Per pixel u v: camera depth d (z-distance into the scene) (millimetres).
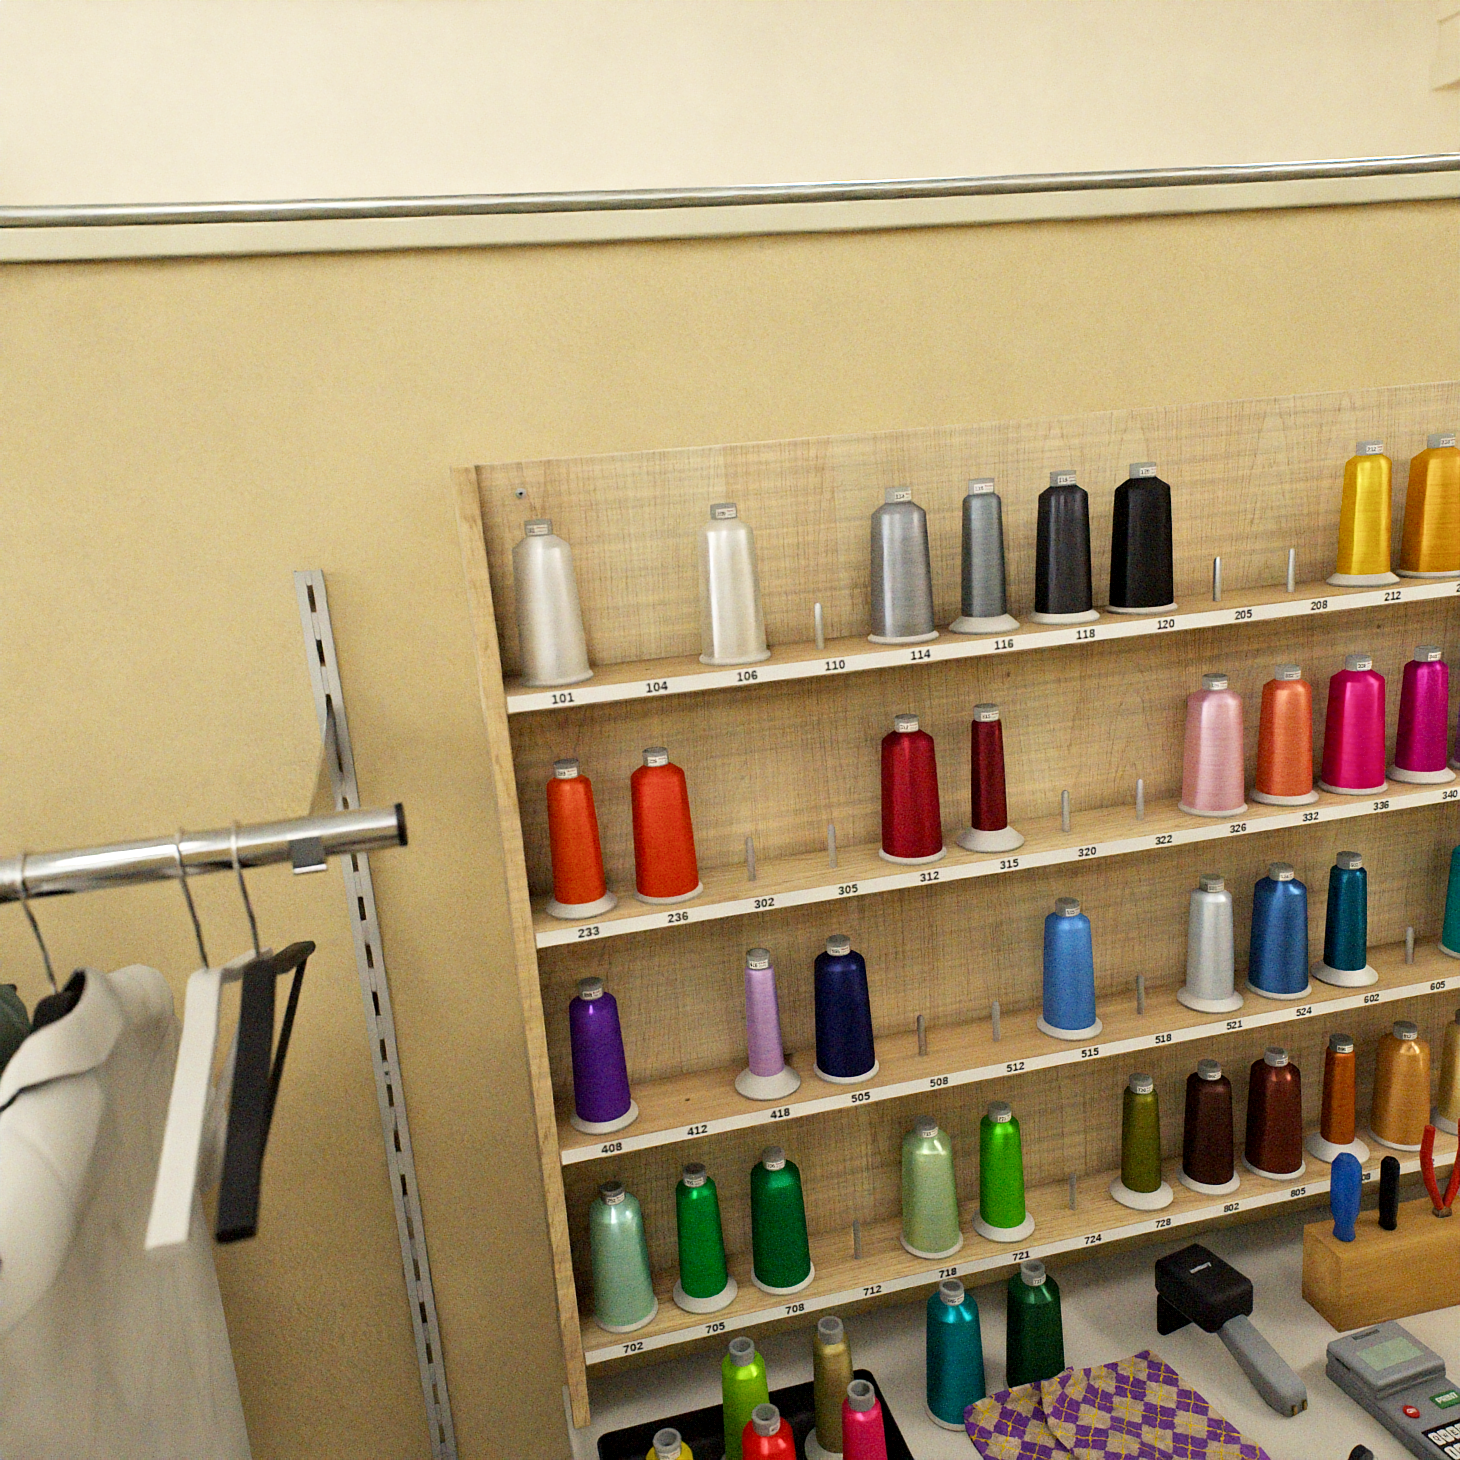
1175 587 1329
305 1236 1277
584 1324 1290
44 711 1110
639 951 1276
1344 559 1308
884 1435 1161
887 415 1231
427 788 1205
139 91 4153
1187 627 1234
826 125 4688
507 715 1189
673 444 1188
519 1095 1299
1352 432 1337
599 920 1158
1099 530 1293
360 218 1085
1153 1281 1476
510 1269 1341
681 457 1174
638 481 1169
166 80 4164
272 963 886
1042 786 1344
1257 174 1263
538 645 1104
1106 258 1249
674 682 1122
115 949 1170
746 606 1139
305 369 1098
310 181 4325
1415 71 5196
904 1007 1365
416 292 1106
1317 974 1426
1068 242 1236
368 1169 1277
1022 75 4819
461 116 4391
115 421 1073
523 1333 1362
